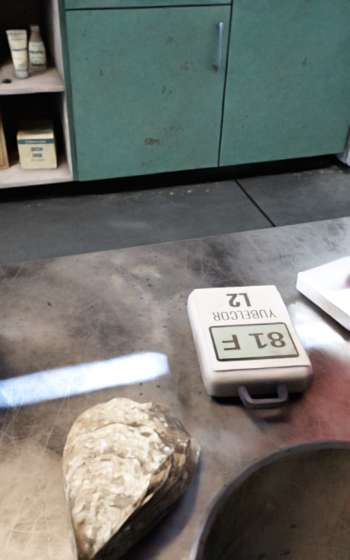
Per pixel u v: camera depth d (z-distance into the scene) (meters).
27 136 2.236
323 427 0.324
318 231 0.495
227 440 0.315
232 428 0.321
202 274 0.440
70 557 0.261
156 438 0.274
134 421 0.287
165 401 0.336
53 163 2.292
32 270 0.439
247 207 2.306
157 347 0.373
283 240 0.482
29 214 2.220
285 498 0.181
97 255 0.458
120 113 2.140
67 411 0.329
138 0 1.940
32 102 2.585
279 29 2.132
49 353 0.367
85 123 2.124
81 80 2.033
